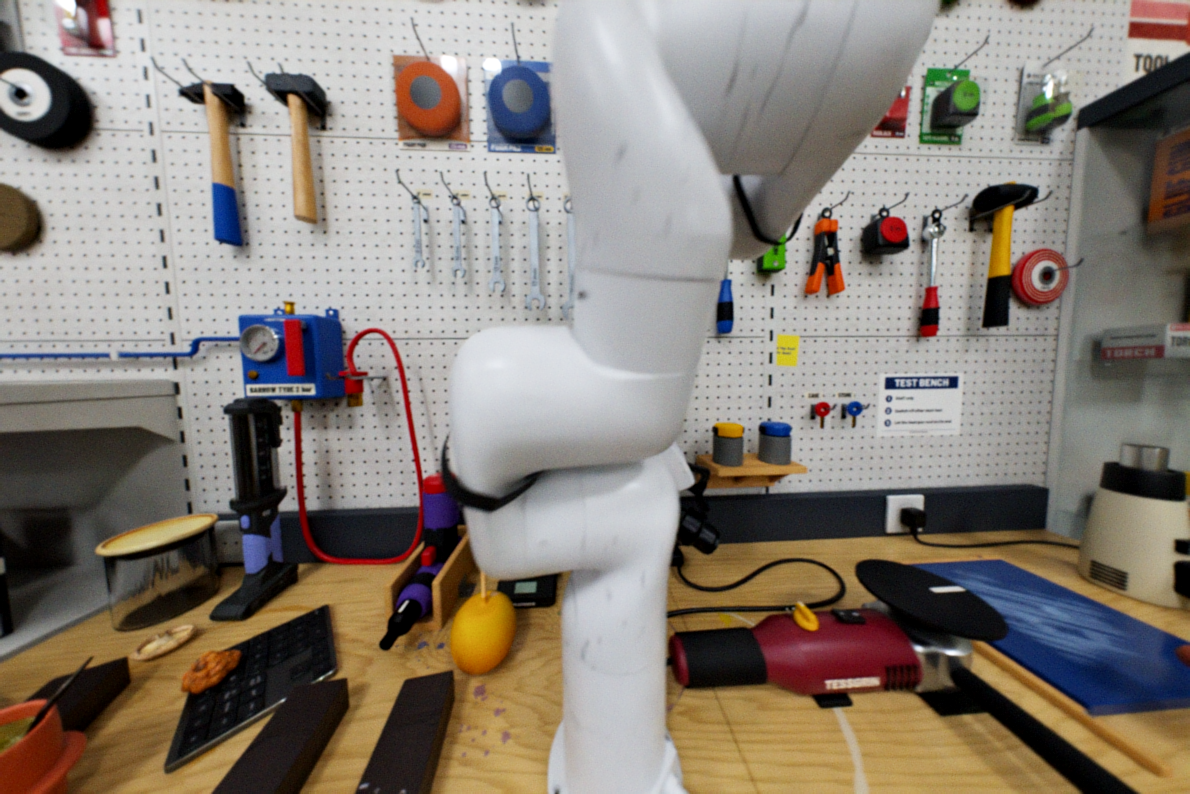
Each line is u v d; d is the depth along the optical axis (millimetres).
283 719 281
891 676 308
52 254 536
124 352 538
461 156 565
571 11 115
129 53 523
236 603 438
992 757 273
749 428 633
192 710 309
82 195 533
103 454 563
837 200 613
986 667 355
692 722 303
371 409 585
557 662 368
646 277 127
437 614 415
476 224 575
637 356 144
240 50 533
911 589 346
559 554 195
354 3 538
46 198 530
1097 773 225
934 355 647
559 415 145
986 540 617
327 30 539
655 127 108
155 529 467
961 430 662
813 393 634
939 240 631
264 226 553
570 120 123
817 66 123
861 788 254
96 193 534
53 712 242
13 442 552
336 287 567
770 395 630
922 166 618
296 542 564
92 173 531
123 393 496
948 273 637
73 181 531
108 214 537
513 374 141
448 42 552
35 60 492
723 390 624
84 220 535
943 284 638
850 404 613
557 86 127
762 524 616
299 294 564
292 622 418
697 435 627
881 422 649
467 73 557
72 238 536
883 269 628
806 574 521
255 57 535
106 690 323
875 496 627
